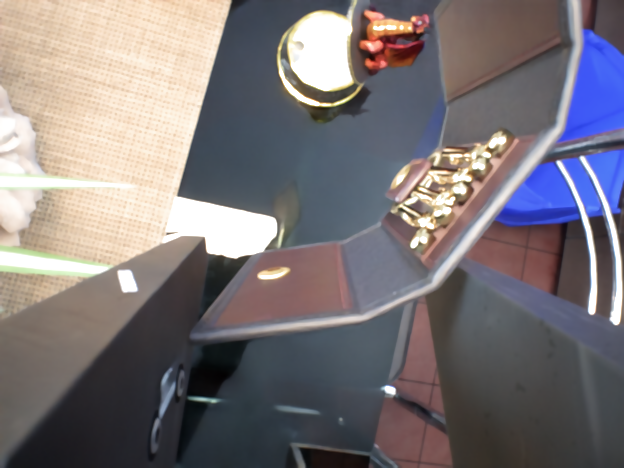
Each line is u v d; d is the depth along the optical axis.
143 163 0.380
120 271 0.082
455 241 0.106
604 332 0.071
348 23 0.329
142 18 0.386
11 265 0.202
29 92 0.367
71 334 0.054
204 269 0.126
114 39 0.381
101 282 0.076
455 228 0.112
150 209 0.380
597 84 1.009
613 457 0.057
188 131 0.388
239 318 0.115
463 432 0.101
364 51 0.356
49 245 0.365
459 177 0.116
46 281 0.363
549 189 1.141
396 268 0.129
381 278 0.128
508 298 0.086
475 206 0.110
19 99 0.365
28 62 0.368
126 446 0.062
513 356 0.083
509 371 0.084
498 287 0.094
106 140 0.376
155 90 0.385
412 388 1.194
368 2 0.358
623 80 0.953
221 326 0.110
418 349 1.202
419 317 1.206
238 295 0.138
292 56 0.381
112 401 0.055
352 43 0.336
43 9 0.372
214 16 0.396
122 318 0.061
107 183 0.202
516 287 0.095
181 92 0.389
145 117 0.382
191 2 0.394
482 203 0.107
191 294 0.108
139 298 0.069
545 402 0.072
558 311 0.080
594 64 0.976
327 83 0.410
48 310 0.062
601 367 0.060
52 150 0.368
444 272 0.103
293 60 0.381
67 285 0.366
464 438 0.100
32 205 0.311
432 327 0.125
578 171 1.052
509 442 0.082
